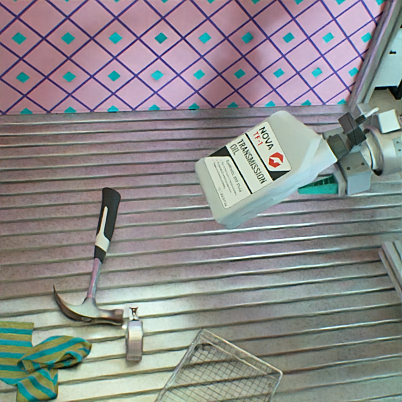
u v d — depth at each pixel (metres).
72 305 1.186
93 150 1.517
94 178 1.467
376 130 1.107
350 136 1.065
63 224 1.352
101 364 1.147
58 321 1.194
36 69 1.477
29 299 1.217
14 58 1.442
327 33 1.580
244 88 1.659
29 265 1.270
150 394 1.123
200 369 1.168
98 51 1.476
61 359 1.120
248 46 1.558
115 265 1.299
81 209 1.387
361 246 1.431
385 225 1.485
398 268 1.348
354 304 1.318
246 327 1.243
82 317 1.183
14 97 1.524
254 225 1.427
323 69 1.668
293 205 1.487
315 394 1.167
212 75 1.603
